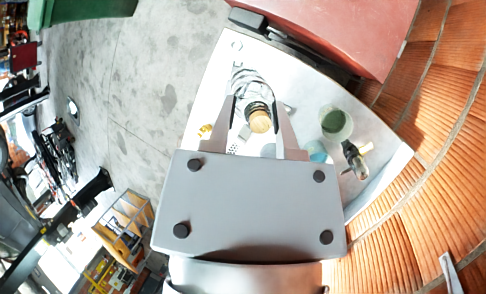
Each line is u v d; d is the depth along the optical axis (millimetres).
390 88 524
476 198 86
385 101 545
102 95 1621
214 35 1102
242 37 350
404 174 341
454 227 119
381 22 220
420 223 218
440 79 235
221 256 53
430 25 237
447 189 173
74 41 1289
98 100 1677
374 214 396
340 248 56
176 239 55
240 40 348
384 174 392
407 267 188
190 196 65
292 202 68
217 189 68
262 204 66
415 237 213
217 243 56
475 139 111
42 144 1629
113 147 1997
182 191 66
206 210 63
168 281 56
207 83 426
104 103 1671
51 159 1847
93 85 1583
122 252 1664
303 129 426
